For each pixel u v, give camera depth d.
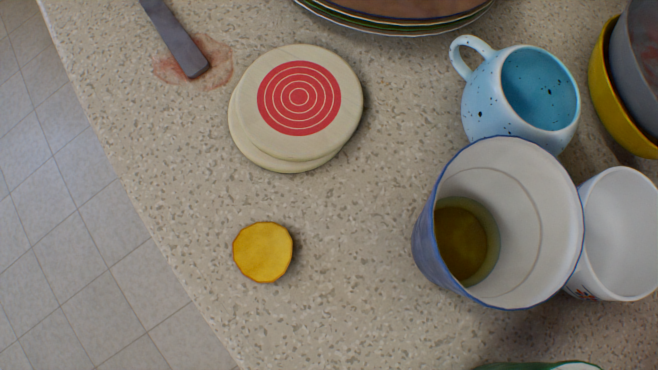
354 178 0.336
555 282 0.207
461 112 0.322
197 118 0.346
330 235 0.325
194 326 1.165
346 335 0.306
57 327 1.142
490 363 0.281
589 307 0.312
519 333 0.307
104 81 0.354
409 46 0.367
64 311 1.157
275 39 0.366
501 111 0.272
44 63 1.372
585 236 0.321
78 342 1.135
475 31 0.374
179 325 1.164
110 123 0.344
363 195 0.333
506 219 0.288
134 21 0.370
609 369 0.297
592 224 0.324
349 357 0.302
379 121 0.348
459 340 0.306
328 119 0.327
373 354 0.303
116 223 1.233
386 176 0.337
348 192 0.333
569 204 0.218
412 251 0.300
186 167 0.335
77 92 0.354
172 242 0.321
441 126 0.349
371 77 0.358
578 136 0.351
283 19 0.371
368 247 0.323
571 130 0.268
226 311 0.309
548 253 0.234
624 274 0.296
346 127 0.326
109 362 1.125
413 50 0.366
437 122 0.349
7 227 1.215
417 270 0.319
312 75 0.336
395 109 0.351
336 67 0.339
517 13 0.382
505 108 0.269
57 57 1.378
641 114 0.275
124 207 1.246
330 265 0.319
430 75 0.360
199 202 0.329
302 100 0.331
